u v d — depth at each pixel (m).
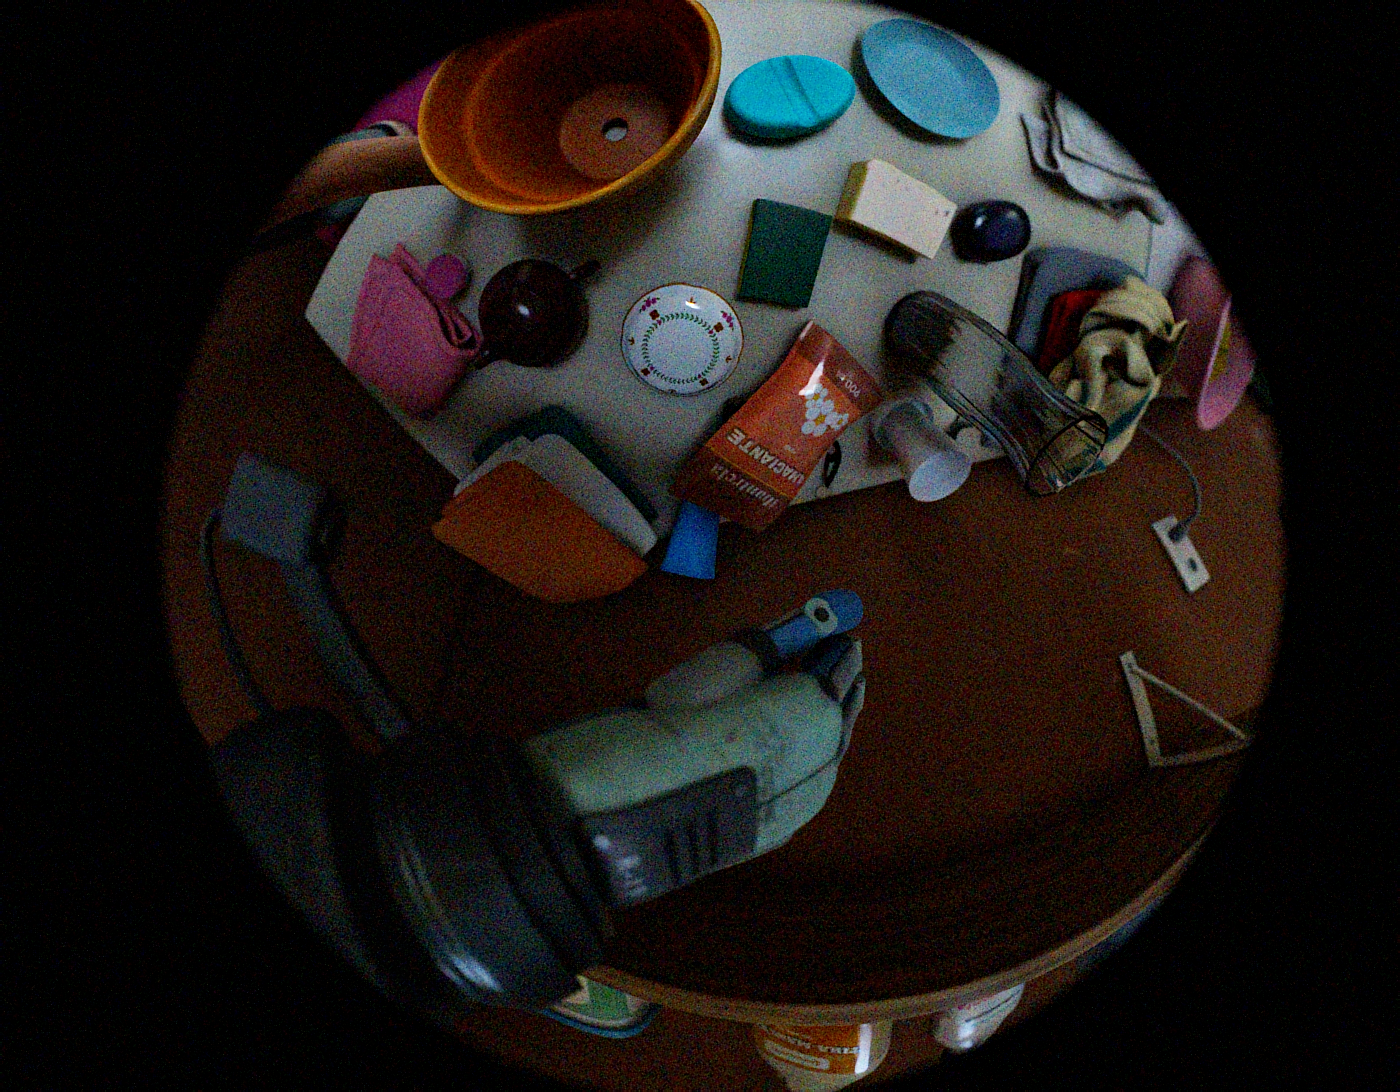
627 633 0.439
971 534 0.340
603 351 0.257
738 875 0.223
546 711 0.406
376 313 0.150
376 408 0.443
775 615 0.381
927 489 0.298
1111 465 0.285
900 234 0.150
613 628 0.452
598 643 0.446
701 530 0.386
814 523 0.435
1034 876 0.089
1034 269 0.152
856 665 0.106
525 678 0.454
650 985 0.072
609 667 0.416
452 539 0.288
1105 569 0.235
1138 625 0.183
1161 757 0.097
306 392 0.270
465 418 0.289
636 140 0.107
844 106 0.076
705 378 0.237
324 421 0.322
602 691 0.398
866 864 0.196
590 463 0.308
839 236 0.177
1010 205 0.106
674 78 0.059
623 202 0.152
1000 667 0.250
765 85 0.070
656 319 0.194
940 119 0.072
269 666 0.178
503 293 0.154
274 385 0.194
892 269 0.194
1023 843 0.139
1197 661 0.109
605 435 0.337
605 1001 0.080
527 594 0.570
